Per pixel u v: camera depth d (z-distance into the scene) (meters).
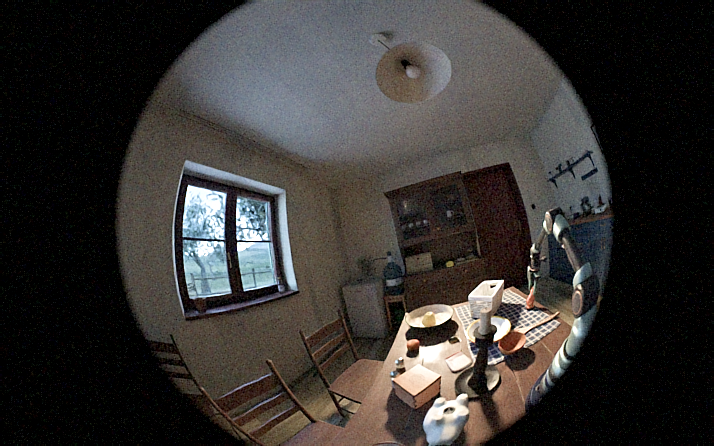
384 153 1.980
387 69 0.414
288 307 1.286
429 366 0.403
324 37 0.438
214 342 0.495
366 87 0.935
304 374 1.031
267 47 0.364
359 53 0.613
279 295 1.264
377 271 2.394
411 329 0.758
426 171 2.223
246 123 0.911
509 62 0.349
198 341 0.375
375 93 1.008
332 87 0.881
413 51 0.323
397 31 0.427
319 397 0.731
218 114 0.652
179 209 0.623
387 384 0.360
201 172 0.794
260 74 0.547
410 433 0.106
